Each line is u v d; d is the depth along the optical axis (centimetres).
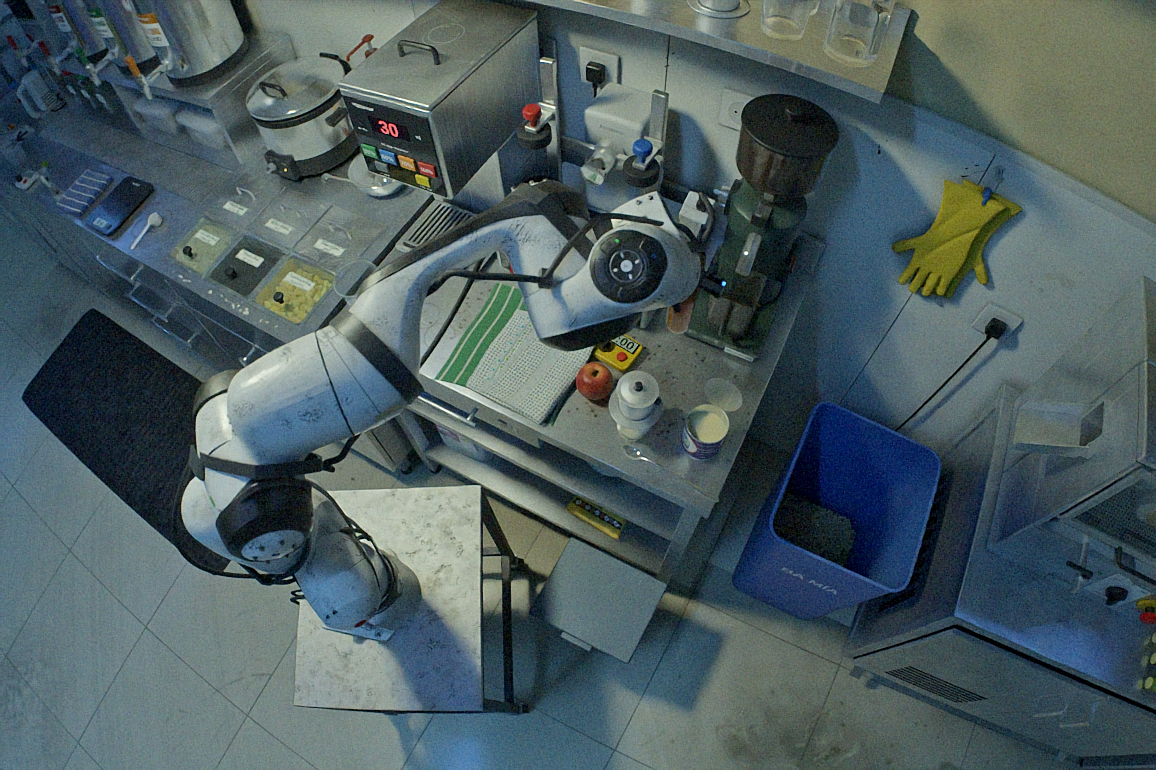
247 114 151.8
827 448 162.7
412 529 128.3
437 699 112.3
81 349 234.9
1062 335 112.0
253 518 56.7
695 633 182.3
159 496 203.1
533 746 167.6
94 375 228.3
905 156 102.1
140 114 169.9
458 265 63.9
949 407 148.7
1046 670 105.8
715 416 114.5
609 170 113.9
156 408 220.2
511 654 161.7
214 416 61.2
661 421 120.0
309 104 135.6
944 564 126.2
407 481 206.6
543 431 119.5
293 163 147.7
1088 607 104.6
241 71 143.0
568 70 123.7
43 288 254.4
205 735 165.8
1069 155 84.6
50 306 248.5
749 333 125.4
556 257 62.5
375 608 88.6
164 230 148.7
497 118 114.8
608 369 118.8
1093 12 65.1
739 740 166.8
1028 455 109.6
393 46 104.5
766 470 206.4
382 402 58.6
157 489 204.4
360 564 89.0
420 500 131.3
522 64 113.5
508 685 157.7
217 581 189.8
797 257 134.0
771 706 171.1
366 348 57.0
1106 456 80.7
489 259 139.3
